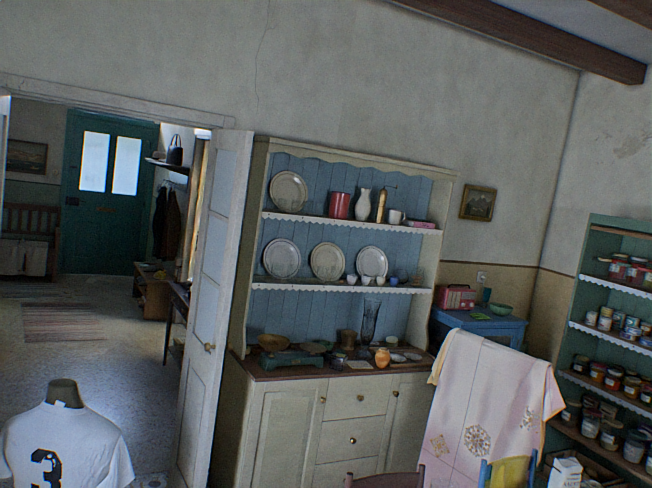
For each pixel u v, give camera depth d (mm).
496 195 3796
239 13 2733
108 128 7066
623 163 3648
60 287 6535
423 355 3366
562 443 3726
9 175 6640
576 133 3983
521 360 2538
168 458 3330
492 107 3650
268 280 2947
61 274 7118
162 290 5873
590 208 3840
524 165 3901
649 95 3525
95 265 7320
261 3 2776
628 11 2327
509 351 2592
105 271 7397
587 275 3422
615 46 3275
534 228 4081
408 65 3270
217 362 2507
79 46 2427
